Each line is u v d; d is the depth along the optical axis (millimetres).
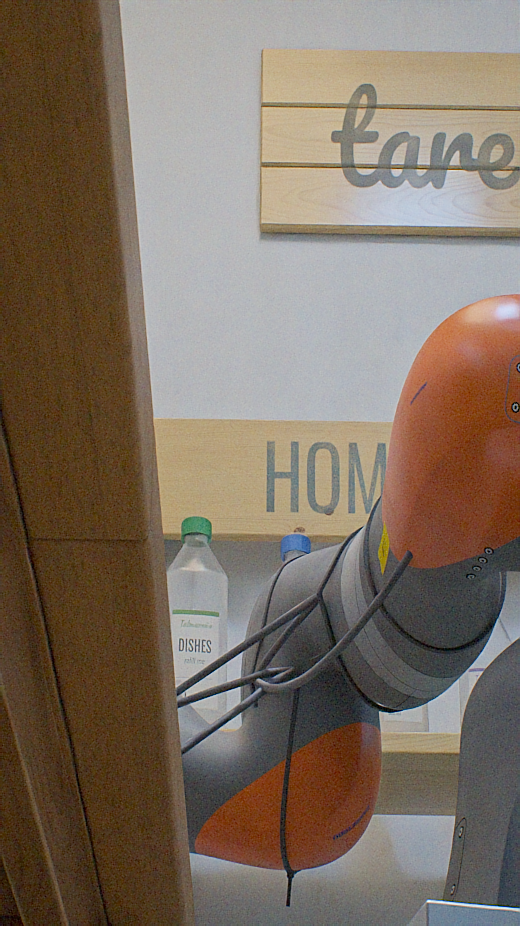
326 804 1703
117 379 547
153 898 943
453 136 2819
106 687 729
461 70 2861
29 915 799
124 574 650
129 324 529
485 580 1537
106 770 801
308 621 1697
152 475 643
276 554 2601
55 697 738
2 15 423
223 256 2767
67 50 432
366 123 2826
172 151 2830
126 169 509
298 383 2694
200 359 2707
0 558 593
